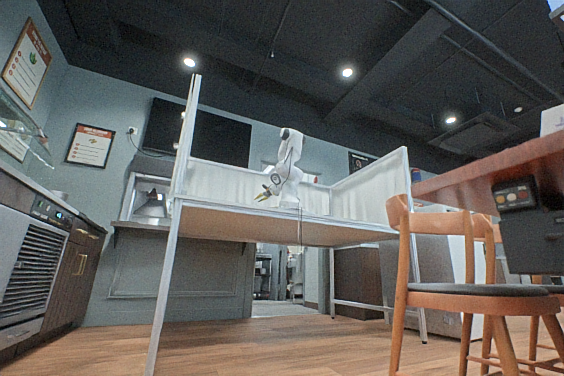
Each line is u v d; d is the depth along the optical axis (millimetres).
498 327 621
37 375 1153
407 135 4975
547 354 1650
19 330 1252
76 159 2513
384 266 2612
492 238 1093
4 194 993
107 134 2698
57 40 2453
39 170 2364
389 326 2519
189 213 1654
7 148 2016
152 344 1119
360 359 1472
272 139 3663
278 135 3731
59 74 2581
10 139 2032
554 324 759
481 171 557
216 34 2802
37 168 2361
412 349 1705
